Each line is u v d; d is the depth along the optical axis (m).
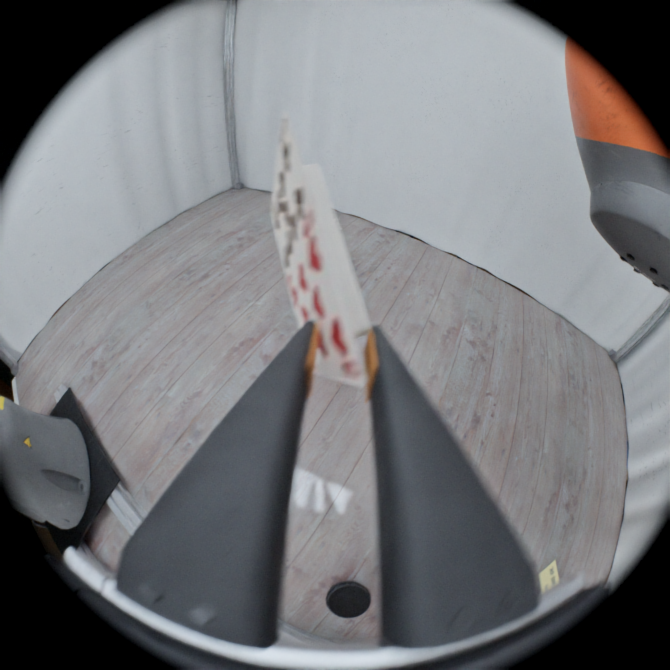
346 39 0.396
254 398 0.067
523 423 0.444
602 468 0.355
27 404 0.289
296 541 0.298
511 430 0.434
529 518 0.314
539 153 0.422
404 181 0.706
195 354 0.480
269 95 0.645
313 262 0.091
